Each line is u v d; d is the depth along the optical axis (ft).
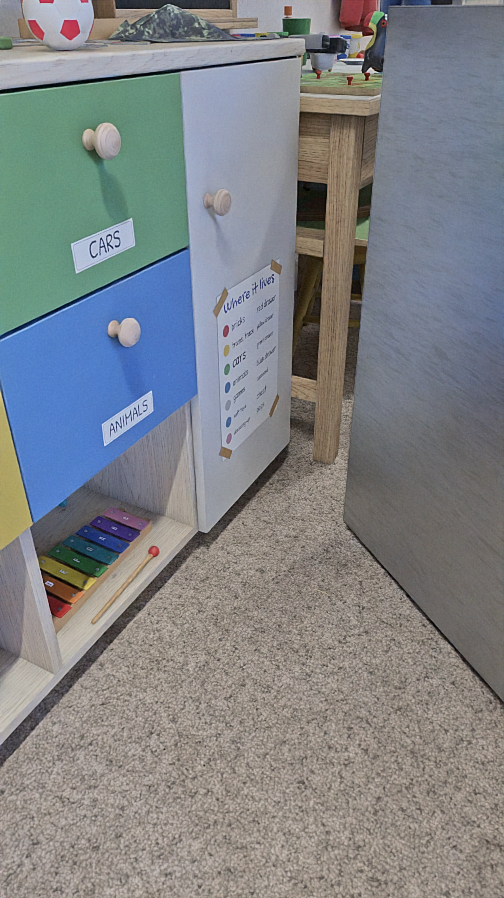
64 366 2.400
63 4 2.129
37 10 2.135
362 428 3.692
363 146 3.741
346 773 2.844
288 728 3.023
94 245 2.374
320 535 4.137
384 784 2.804
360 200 4.899
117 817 2.689
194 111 2.698
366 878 2.500
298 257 7.395
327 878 2.500
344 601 3.674
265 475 4.672
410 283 2.997
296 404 5.517
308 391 4.588
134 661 3.334
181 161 2.706
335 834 2.633
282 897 2.446
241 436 3.903
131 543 3.609
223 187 3.039
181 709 3.105
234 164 3.072
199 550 4.021
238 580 3.809
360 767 2.867
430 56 2.557
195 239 2.944
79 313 2.399
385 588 3.757
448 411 2.959
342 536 4.129
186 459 3.561
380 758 2.901
